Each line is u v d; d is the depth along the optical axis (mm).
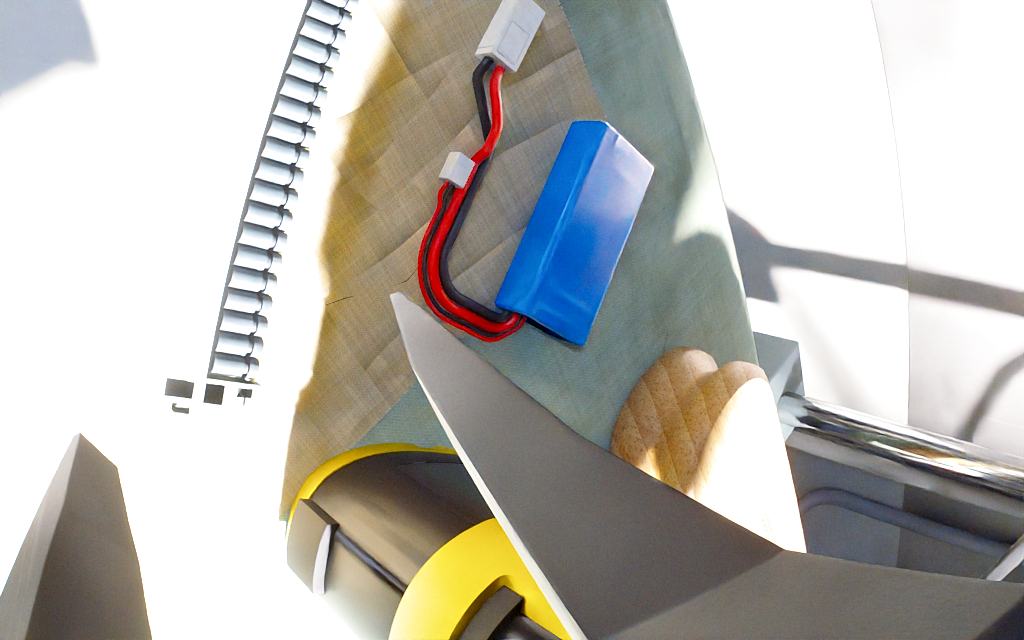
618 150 251
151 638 83
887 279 536
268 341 195
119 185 124
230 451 192
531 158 248
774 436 322
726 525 51
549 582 52
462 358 77
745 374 293
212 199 138
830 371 652
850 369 630
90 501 82
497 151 238
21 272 112
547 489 59
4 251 109
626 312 301
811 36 455
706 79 554
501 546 159
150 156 127
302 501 200
